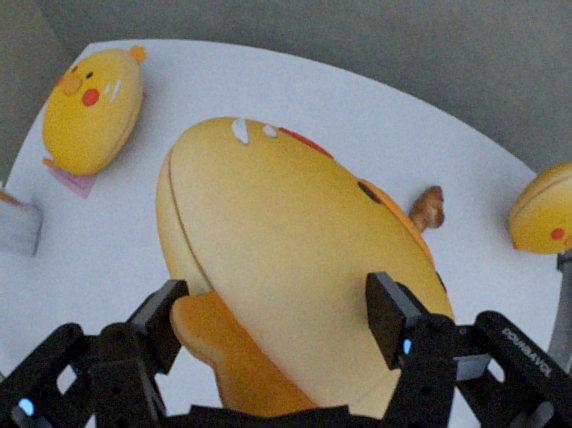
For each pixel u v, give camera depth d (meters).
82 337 0.055
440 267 0.472
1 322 0.382
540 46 0.361
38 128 0.552
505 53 0.509
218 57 0.597
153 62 0.598
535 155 0.810
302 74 0.583
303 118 0.548
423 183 0.518
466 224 0.497
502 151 0.556
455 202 0.509
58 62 1.192
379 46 0.807
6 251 0.340
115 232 0.477
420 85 0.897
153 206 0.493
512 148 0.889
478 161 0.541
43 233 0.468
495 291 0.457
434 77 0.820
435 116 0.568
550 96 0.492
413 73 0.856
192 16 0.899
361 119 0.553
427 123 0.560
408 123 0.556
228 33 0.977
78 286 0.443
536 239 0.339
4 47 0.576
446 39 0.626
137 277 0.456
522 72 0.520
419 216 0.459
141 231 0.479
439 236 0.489
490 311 0.056
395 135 0.546
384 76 0.944
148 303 0.080
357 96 0.570
